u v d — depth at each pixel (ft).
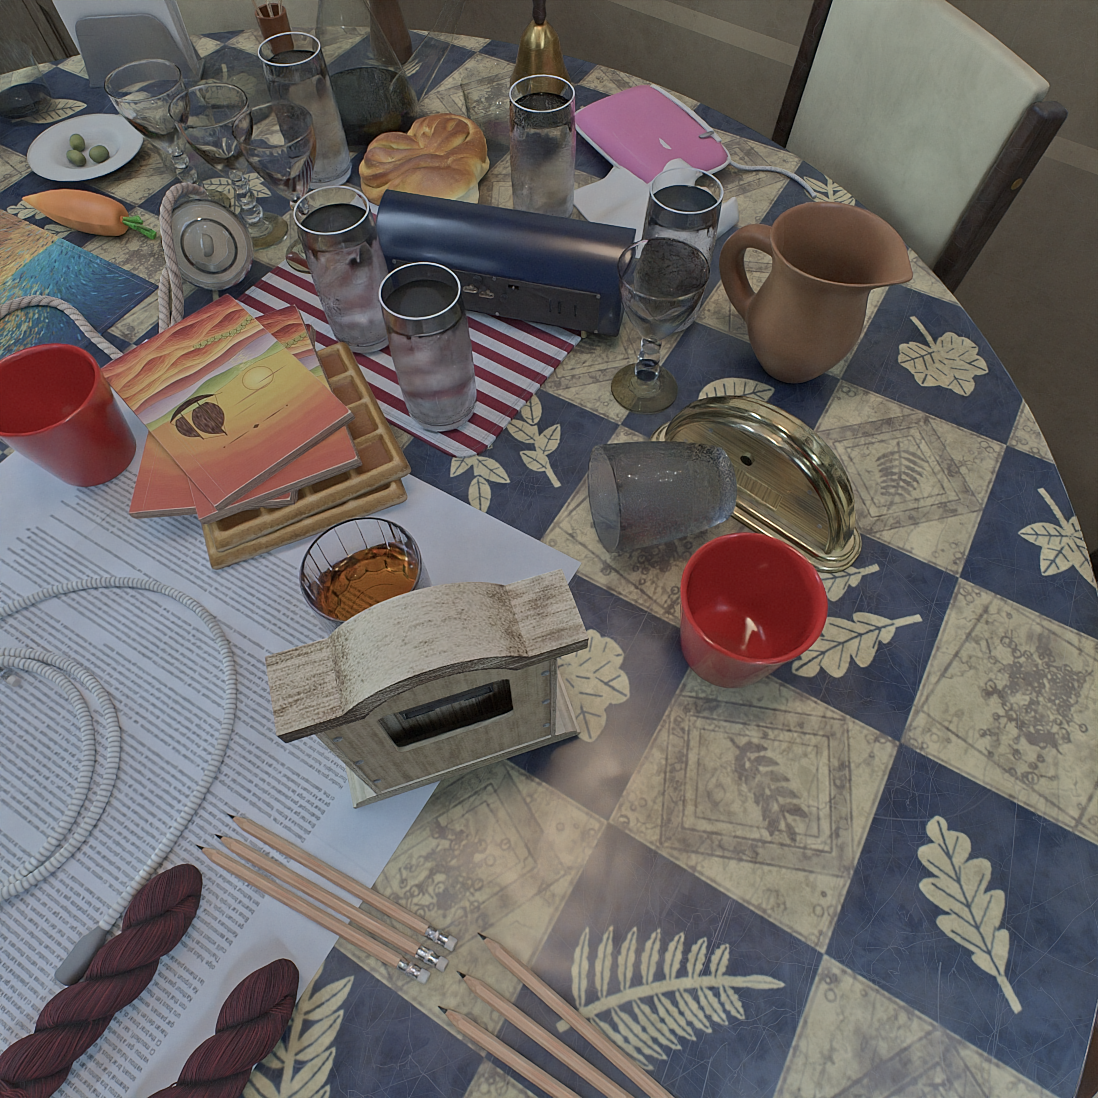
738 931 1.541
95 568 1.976
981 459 2.136
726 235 2.630
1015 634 1.866
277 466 1.904
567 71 3.085
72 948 1.533
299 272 2.530
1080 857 1.608
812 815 1.654
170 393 2.019
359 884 1.571
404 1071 1.426
